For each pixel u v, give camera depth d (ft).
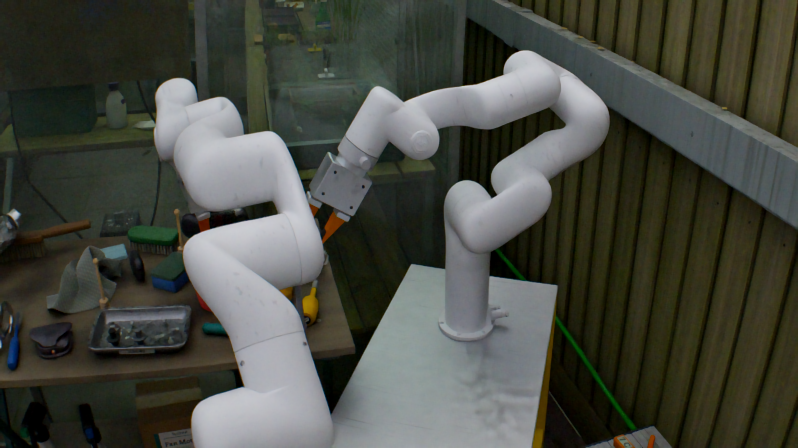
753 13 4.070
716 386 4.596
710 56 4.491
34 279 3.566
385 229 7.791
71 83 4.067
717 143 4.137
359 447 3.482
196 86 4.956
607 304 6.010
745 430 4.301
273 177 2.561
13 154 4.059
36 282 3.543
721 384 4.538
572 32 6.148
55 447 3.427
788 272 3.919
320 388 2.164
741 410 4.351
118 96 4.688
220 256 2.133
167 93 3.169
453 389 4.080
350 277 6.740
